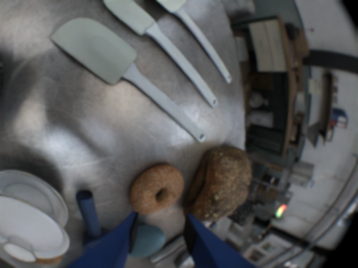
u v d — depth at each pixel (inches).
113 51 5.34
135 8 5.17
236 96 10.76
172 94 7.54
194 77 7.63
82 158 5.91
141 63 6.43
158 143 7.67
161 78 7.06
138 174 7.43
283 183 45.99
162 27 6.55
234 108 10.85
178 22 6.93
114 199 7.02
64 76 5.00
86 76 5.42
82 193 5.83
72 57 4.98
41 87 4.62
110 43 5.26
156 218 8.89
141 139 7.14
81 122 5.66
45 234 2.97
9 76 3.79
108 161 6.52
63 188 5.63
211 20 8.14
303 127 38.14
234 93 10.53
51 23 4.16
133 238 2.99
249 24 38.07
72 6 4.36
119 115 6.40
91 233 5.64
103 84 5.82
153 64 6.72
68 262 6.05
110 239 2.22
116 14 5.07
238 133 11.97
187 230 3.29
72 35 4.50
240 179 7.68
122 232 2.60
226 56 9.38
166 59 7.00
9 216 2.30
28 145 4.65
